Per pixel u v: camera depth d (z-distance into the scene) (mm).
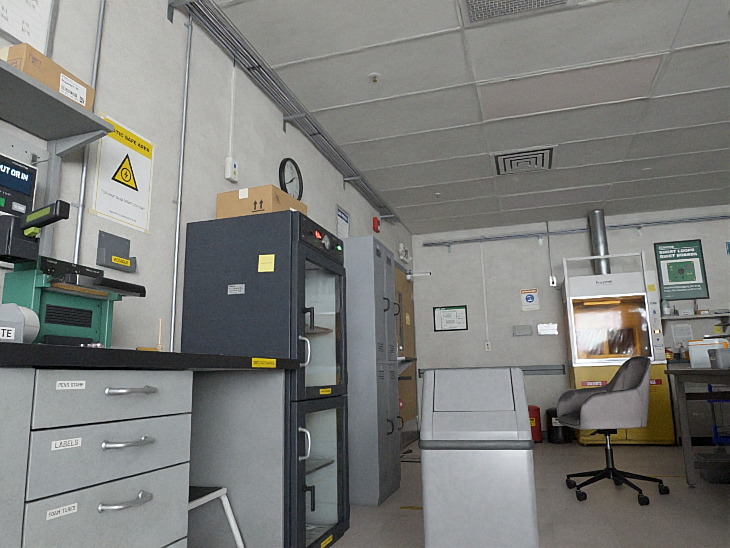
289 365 1882
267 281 2141
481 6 2733
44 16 1695
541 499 3368
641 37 3023
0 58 1389
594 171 5102
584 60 3252
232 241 2227
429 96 3660
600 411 3298
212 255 2245
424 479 1633
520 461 1578
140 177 2100
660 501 3194
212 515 1916
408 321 6615
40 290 1283
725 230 6147
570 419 3506
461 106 3806
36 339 1285
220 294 2197
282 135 3454
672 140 4422
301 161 3730
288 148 3531
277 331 2085
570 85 3535
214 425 1982
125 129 2036
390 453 3647
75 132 1618
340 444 2482
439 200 5883
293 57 3171
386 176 5136
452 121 4034
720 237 6150
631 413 3296
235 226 2237
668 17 2846
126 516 1115
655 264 6316
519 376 1764
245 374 1982
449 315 6960
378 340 3584
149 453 1201
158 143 2227
